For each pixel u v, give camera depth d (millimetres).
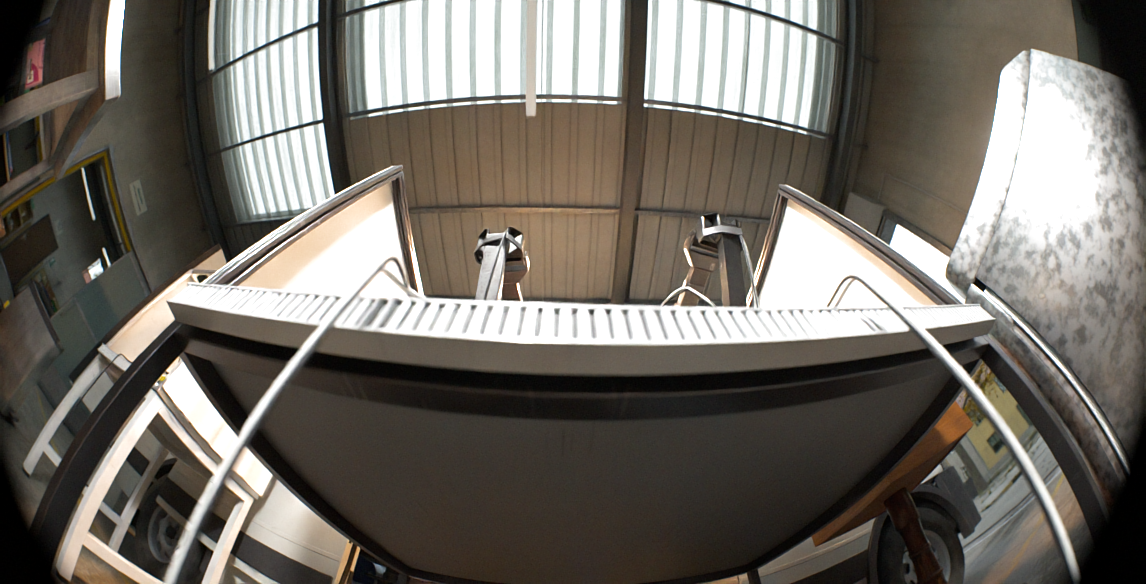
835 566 747
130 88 1311
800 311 253
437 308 243
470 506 407
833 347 223
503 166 3304
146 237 2241
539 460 328
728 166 3260
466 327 229
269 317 211
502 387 230
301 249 539
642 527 453
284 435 352
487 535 481
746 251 574
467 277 3947
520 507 400
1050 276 156
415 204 3460
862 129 2877
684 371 229
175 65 2000
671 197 3458
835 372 237
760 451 338
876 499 578
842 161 2843
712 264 689
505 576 702
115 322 1629
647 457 327
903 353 248
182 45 1747
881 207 2699
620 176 3326
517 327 232
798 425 315
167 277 2703
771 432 317
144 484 503
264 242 424
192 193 3092
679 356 221
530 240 3721
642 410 236
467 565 647
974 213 361
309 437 342
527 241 3695
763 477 381
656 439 309
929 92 1740
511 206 3466
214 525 644
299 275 536
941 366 243
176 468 761
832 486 455
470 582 763
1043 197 162
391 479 379
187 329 230
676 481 362
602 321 236
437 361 225
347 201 656
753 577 736
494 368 227
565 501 386
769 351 221
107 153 1251
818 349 223
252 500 775
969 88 1212
